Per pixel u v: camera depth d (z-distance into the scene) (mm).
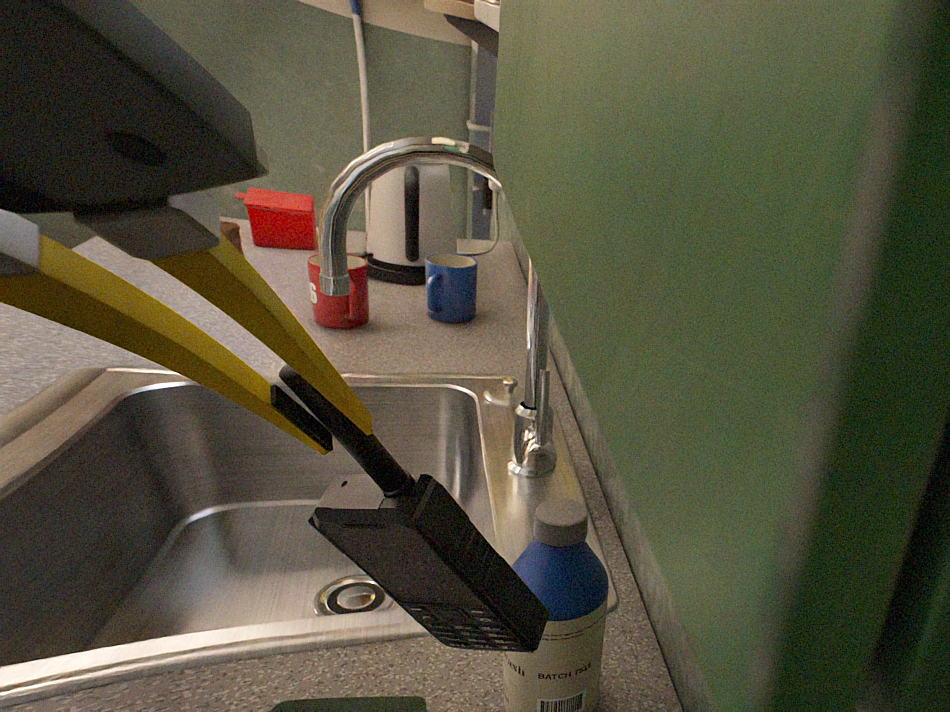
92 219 199
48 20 171
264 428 941
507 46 297
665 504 108
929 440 73
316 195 3175
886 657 94
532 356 811
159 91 179
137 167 188
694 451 96
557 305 189
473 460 1000
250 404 253
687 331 97
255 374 257
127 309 219
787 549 74
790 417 71
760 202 75
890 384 68
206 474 933
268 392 260
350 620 617
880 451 71
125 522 816
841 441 68
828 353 65
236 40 2885
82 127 181
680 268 99
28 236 210
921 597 87
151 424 872
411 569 346
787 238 70
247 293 224
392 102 3130
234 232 1227
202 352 236
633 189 119
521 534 770
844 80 60
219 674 551
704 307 91
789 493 72
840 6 60
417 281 1326
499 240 1970
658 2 106
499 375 1075
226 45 2883
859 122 58
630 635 680
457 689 584
